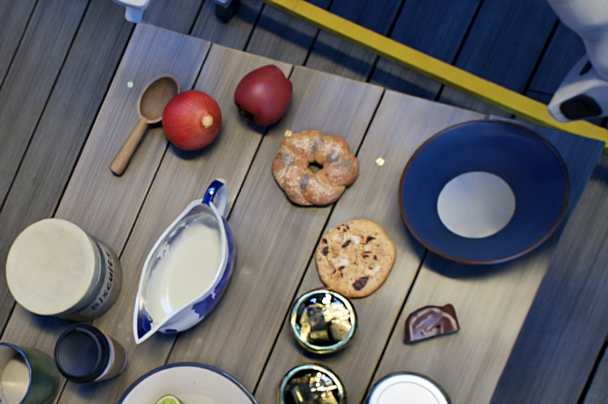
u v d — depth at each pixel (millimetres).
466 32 1675
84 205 1005
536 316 1530
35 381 907
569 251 1531
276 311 898
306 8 1578
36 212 1940
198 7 1885
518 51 1625
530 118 1415
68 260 888
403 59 1495
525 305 815
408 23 1709
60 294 884
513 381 1524
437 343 835
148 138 990
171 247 929
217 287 869
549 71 1600
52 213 1926
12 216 1962
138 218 976
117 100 1015
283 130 932
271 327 896
